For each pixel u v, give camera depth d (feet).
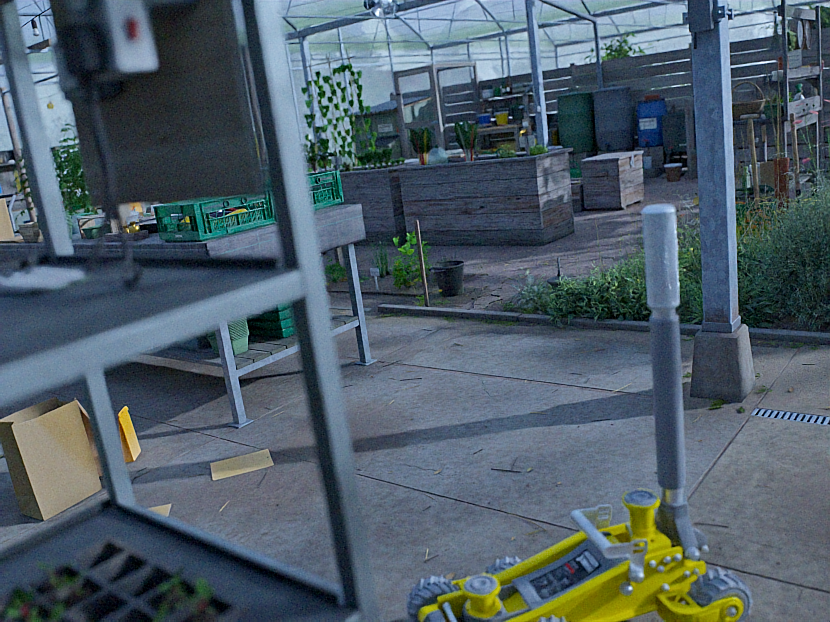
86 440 8.729
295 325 2.730
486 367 11.360
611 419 8.953
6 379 1.874
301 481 8.439
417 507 7.543
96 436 4.029
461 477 8.042
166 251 10.113
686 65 31.944
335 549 2.957
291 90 2.544
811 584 5.565
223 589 3.219
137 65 2.343
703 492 7.070
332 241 11.261
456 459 8.478
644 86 33.317
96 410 3.969
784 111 18.495
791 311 11.514
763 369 9.796
